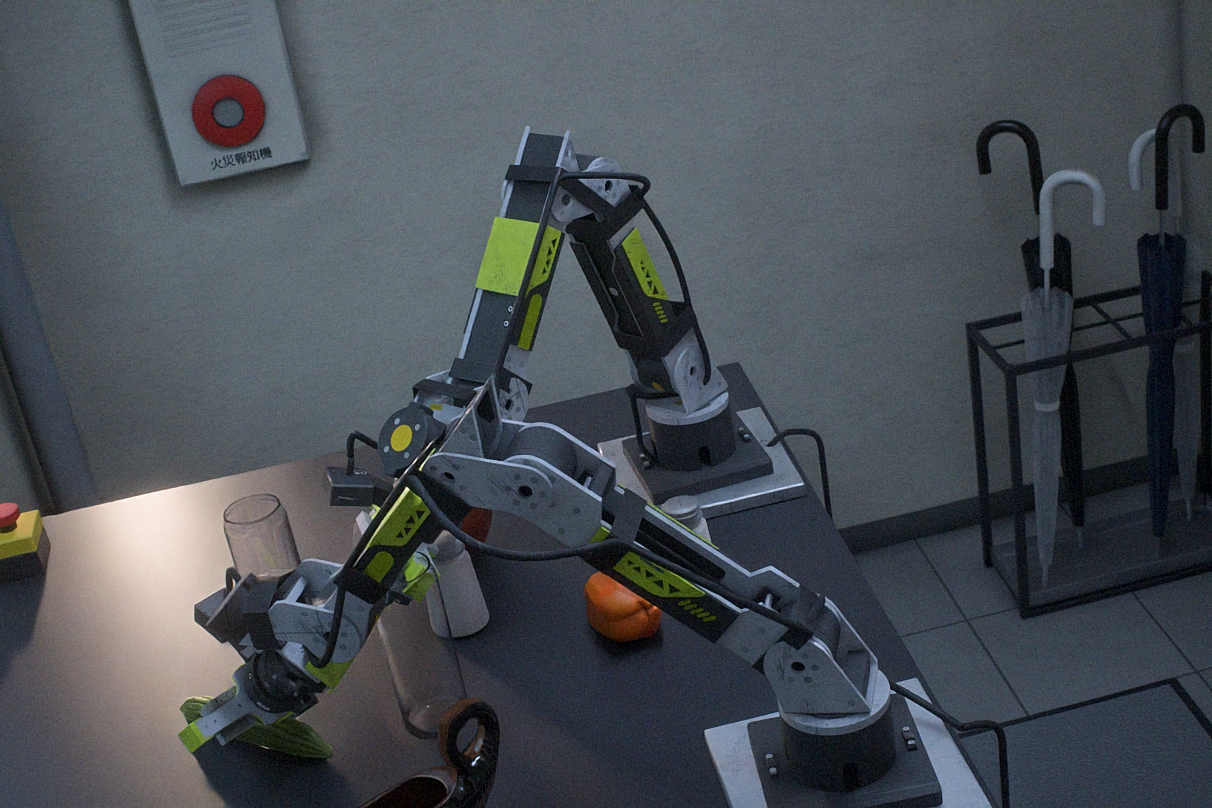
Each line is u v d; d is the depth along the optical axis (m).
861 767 1.418
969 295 3.140
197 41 2.683
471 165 2.891
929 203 3.052
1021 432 3.279
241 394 2.995
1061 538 3.209
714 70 2.889
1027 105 3.003
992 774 2.677
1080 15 2.949
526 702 1.669
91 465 3.005
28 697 1.816
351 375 3.013
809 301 3.094
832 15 2.881
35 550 2.040
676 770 1.539
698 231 3.005
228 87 2.706
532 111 2.869
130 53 2.722
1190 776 2.586
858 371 3.168
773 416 3.179
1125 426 3.312
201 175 2.773
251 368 2.978
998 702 2.848
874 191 3.026
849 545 3.318
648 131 2.916
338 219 2.893
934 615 3.101
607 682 1.676
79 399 2.951
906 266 3.096
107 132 2.769
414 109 2.836
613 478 1.416
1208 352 3.090
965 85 2.970
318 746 1.629
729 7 2.848
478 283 1.727
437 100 2.836
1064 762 2.670
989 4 2.915
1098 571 3.105
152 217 2.840
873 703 1.416
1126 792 2.582
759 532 1.876
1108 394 3.276
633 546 1.363
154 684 1.801
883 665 1.626
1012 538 3.280
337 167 2.856
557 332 3.042
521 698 1.676
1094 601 3.050
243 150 2.768
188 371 2.962
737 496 1.918
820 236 3.045
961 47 2.940
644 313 1.832
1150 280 2.859
